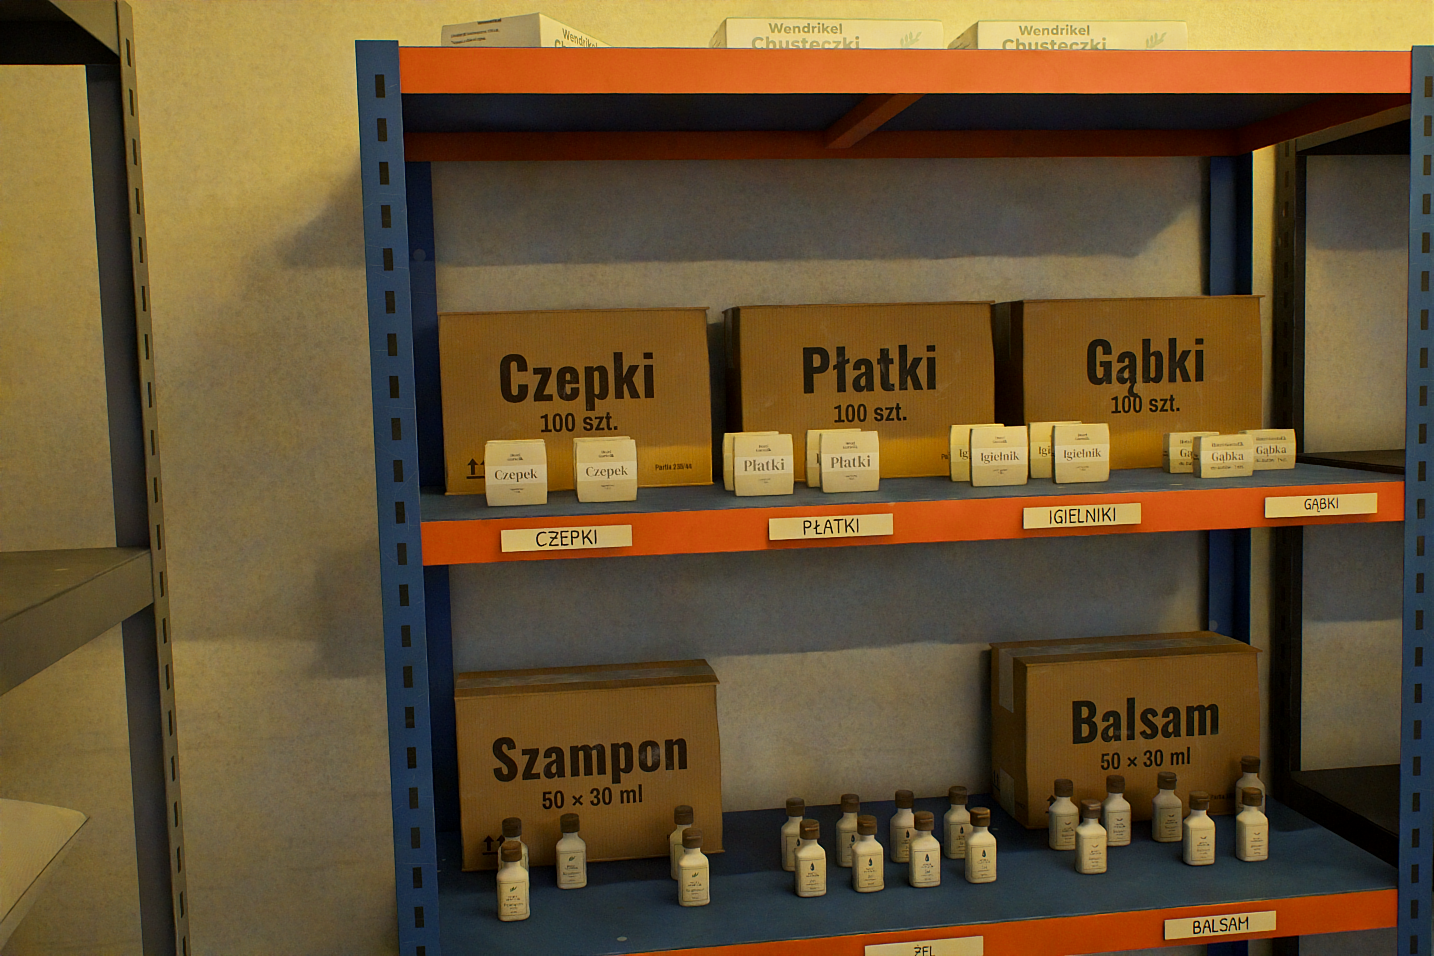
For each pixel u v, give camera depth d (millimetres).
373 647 1661
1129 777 1633
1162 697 1631
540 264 1651
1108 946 1377
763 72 1259
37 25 1068
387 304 1227
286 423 1626
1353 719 1848
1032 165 1725
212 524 1624
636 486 1375
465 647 1677
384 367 1231
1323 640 1833
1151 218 1752
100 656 1618
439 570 1647
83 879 1637
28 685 1610
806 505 1300
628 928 1365
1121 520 1337
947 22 1695
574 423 1509
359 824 1676
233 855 1659
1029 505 1328
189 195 1590
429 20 1611
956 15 1696
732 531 1289
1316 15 1760
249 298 1609
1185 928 1382
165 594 1111
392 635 1251
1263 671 1824
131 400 1103
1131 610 1792
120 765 1632
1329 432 1810
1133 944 1380
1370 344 1807
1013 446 1427
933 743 1769
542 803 1538
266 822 1661
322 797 1668
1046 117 1613
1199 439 1454
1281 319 1759
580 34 1375
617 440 1368
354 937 1687
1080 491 1348
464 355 1487
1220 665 1638
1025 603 1771
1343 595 1831
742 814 1704
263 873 1665
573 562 1686
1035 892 1429
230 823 1655
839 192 1694
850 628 1741
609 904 1428
